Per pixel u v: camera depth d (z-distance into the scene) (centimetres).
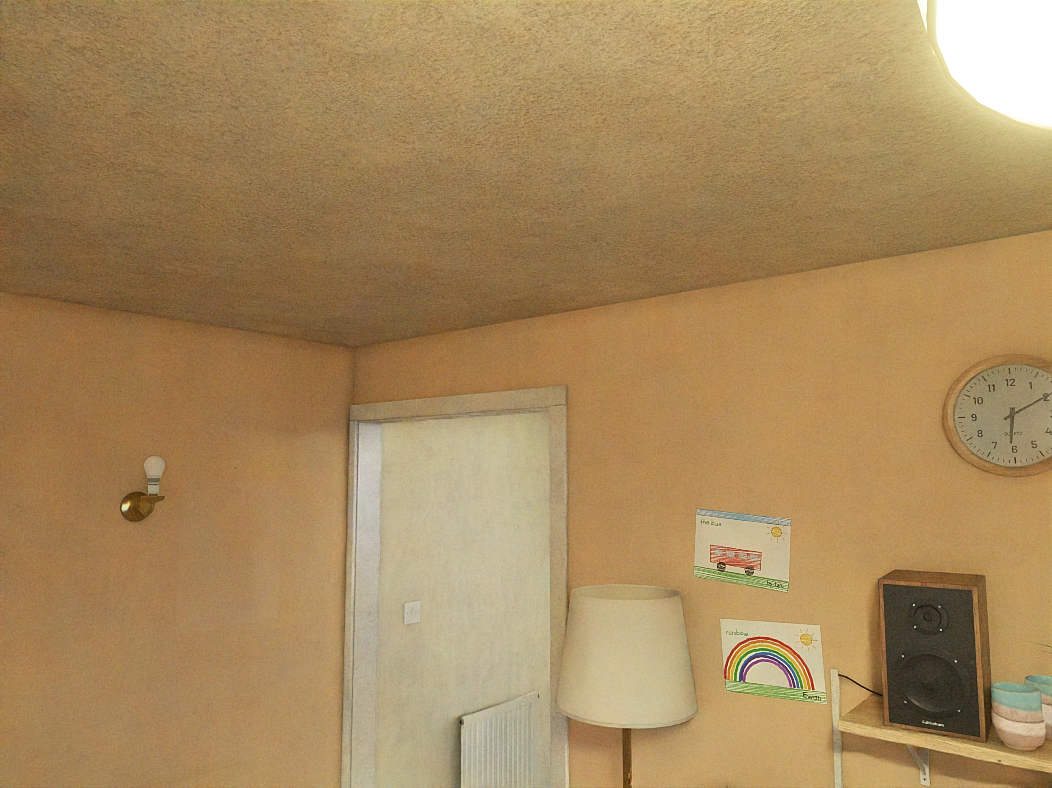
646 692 171.3
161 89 99.6
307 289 205.7
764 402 191.7
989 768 155.6
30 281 197.4
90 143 115.7
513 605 361.9
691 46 89.6
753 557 190.3
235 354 260.3
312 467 281.0
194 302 221.1
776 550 186.8
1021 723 134.4
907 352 171.4
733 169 125.4
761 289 194.4
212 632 247.9
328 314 237.4
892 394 172.8
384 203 141.0
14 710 204.5
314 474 281.5
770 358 191.5
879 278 176.5
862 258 176.4
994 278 161.7
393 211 145.3
